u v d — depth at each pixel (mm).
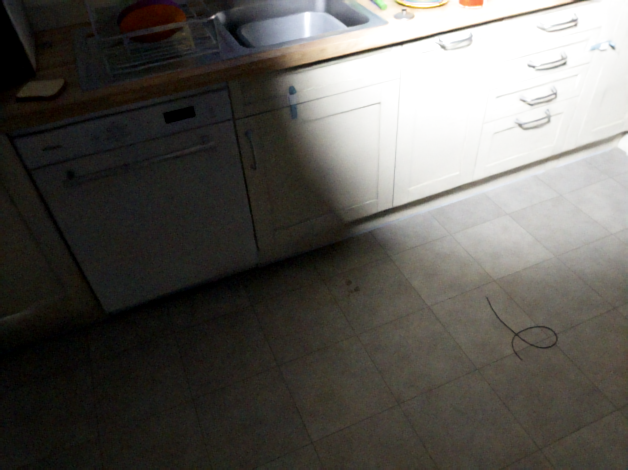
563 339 1784
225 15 1780
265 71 1480
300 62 1507
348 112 1746
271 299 1990
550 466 1469
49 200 1487
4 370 1811
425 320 1876
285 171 1795
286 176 1810
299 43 1523
